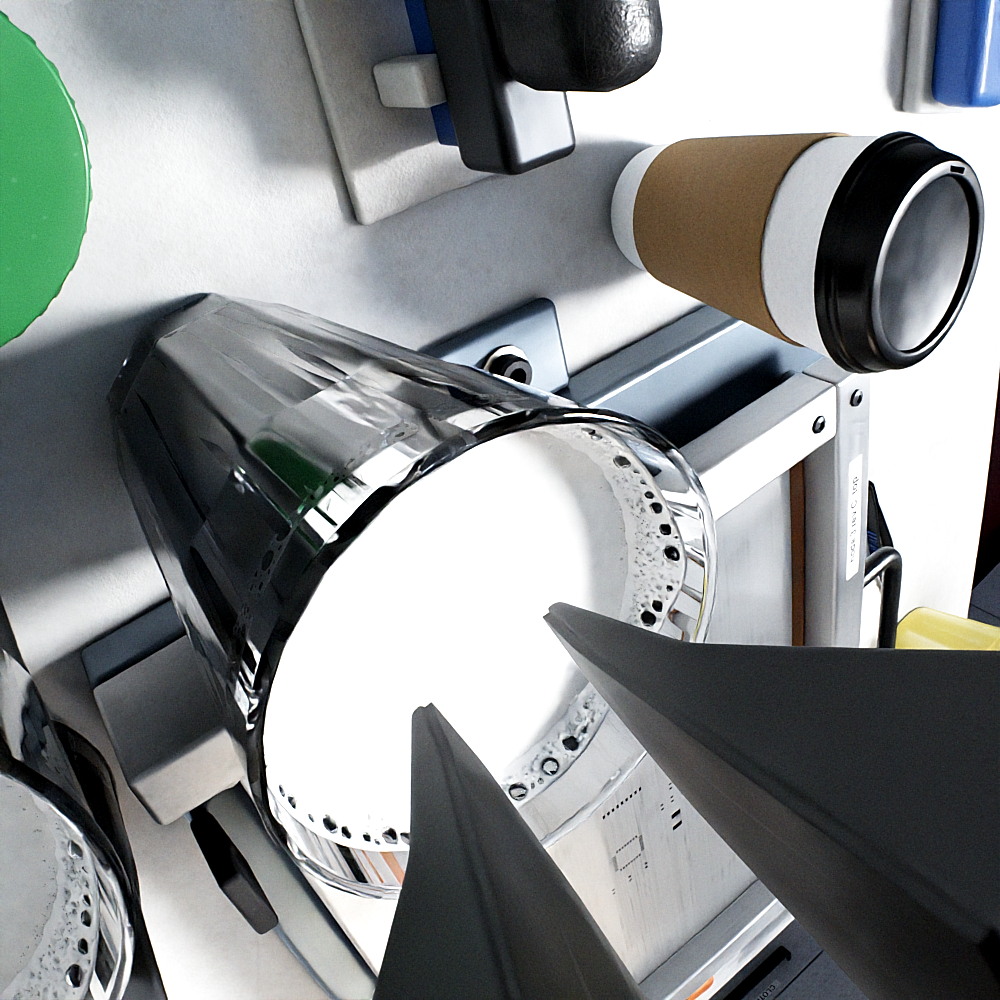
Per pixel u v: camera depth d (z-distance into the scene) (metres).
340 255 0.234
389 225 0.239
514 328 0.268
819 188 0.207
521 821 0.096
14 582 0.212
